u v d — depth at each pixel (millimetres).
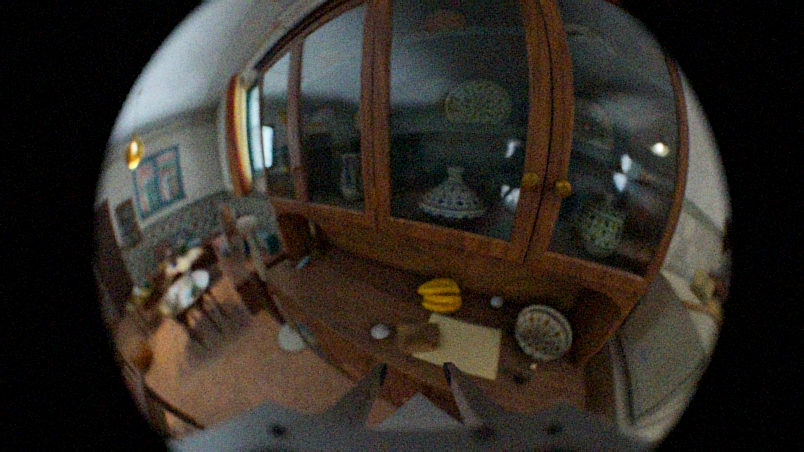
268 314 1600
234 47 583
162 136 873
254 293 1542
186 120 1248
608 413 232
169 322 953
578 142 226
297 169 567
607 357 427
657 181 152
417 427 387
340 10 240
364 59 313
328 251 1127
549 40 144
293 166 546
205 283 1128
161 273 1213
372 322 667
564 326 519
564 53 145
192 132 1497
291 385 1005
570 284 583
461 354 545
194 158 1757
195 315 1256
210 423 389
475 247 407
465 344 580
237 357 1058
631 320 388
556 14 93
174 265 1235
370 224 526
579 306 549
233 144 1147
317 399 958
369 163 441
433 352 557
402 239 524
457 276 828
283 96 514
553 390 370
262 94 541
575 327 524
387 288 844
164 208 1376
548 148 254
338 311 705
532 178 266
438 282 757
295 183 628
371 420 881
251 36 580
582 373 384
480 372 480
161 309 638
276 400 856
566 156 242
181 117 1087
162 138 892
